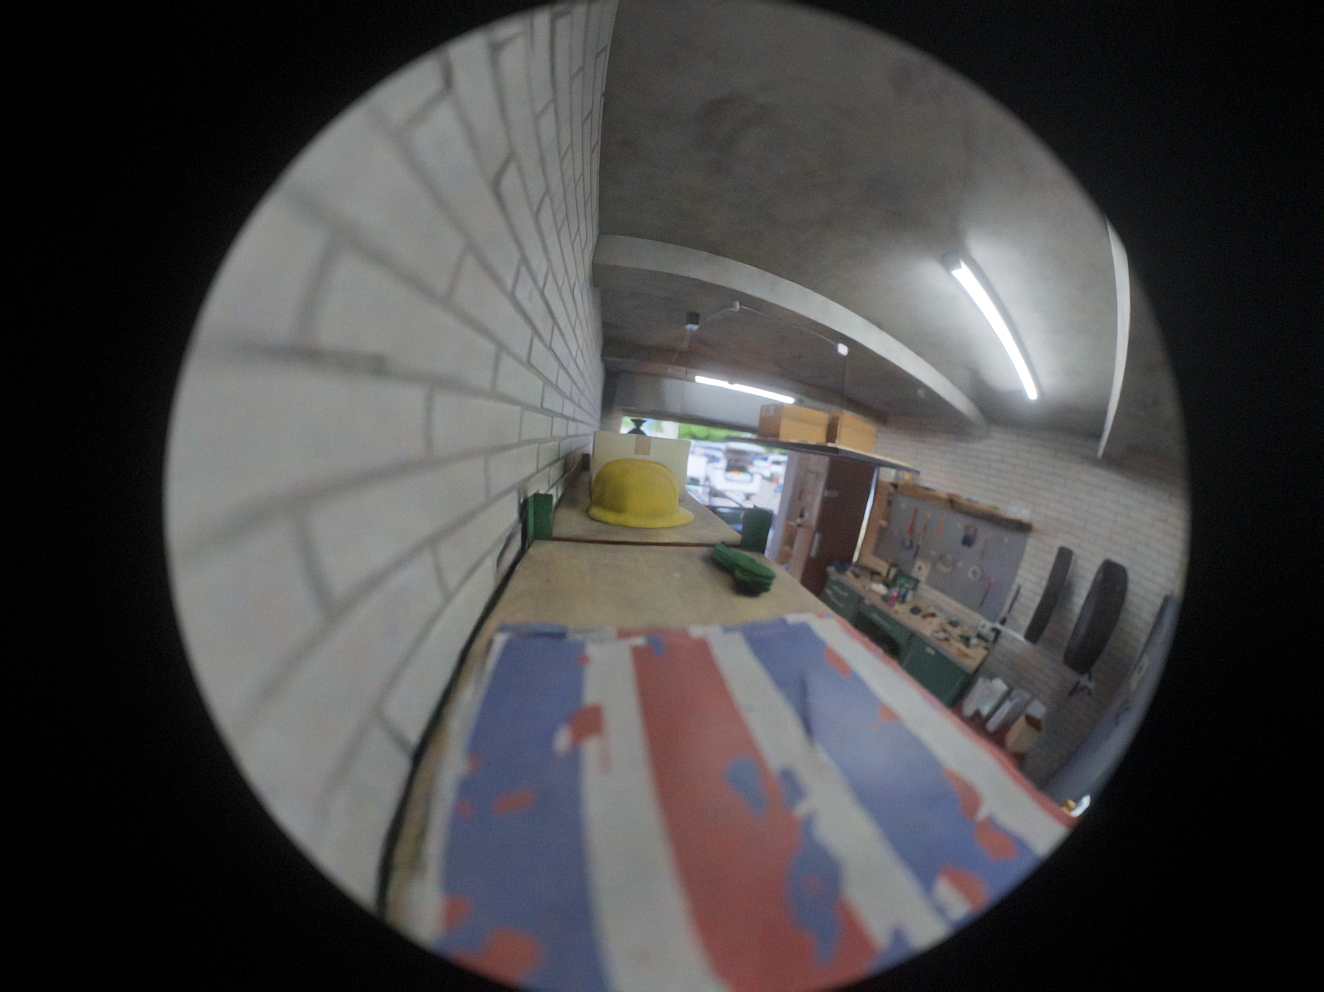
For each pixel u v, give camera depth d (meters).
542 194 0.199
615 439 0.819
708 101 0.157
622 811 0.094
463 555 0.233
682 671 0.216
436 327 0.135
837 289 0.770
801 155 0.256
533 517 0.469
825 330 0.930
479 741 0.113
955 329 0.653
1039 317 0.267
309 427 0.050
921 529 2.109
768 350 1.652
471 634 0.237
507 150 0.089
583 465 1.353
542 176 0.172
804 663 0.233
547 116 0.089
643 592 0.364
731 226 0.573
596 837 0.074
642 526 0.623
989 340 0.572
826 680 0.209
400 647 0.116
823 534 2.716
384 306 0.077
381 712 0.078
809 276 0.746
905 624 1.661
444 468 0.192
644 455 0.859
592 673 0.203
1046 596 0.605
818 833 0.073
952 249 0.314
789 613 0.344
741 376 2.111
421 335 0.121
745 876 0.053
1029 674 0.732
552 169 0.180
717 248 0.699
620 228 0.618
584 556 0.444
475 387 0.228
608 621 0.292
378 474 0.110
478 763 0.097
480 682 0.158
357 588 0.087
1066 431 0.666
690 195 0.460
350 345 0.063
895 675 0.200
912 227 0.328
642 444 0.848
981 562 1.440
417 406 0.138
